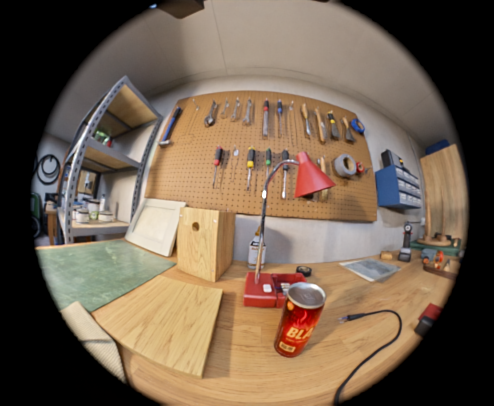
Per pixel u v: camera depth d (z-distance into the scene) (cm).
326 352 6.8
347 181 48.8
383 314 8.5
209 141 54.1
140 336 5.5
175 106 60.0
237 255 49.8
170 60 39.8
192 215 31.7
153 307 11.9
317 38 23.2
